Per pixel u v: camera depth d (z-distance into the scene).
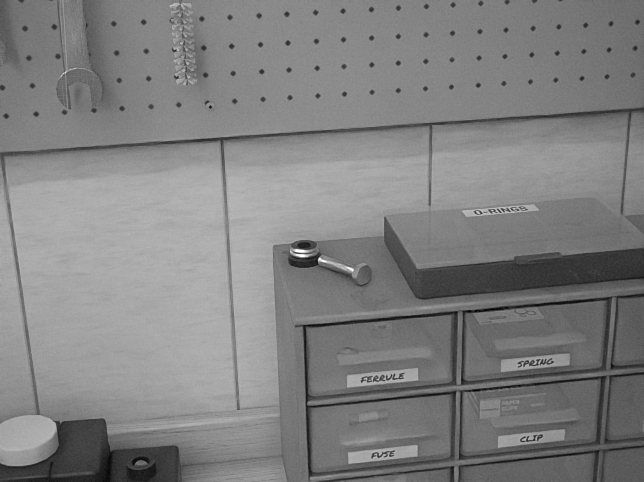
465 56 1.033
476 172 1.108
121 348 1.123
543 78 1.053
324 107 1.031
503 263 0.958
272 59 1.006
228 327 1.132
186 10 0.949
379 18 1.007
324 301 0.961
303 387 0.959
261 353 1.149
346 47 1.013
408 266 0.975
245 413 1.159
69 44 0.939
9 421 1.018
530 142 1.105
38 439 0.990
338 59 1.016
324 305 0.954
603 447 1.032
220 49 0.996
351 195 1.097
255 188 1.079
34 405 1.132
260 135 1.062
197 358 1.140
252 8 0.986
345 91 1.028
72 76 0.948
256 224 1.094
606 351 0.997
